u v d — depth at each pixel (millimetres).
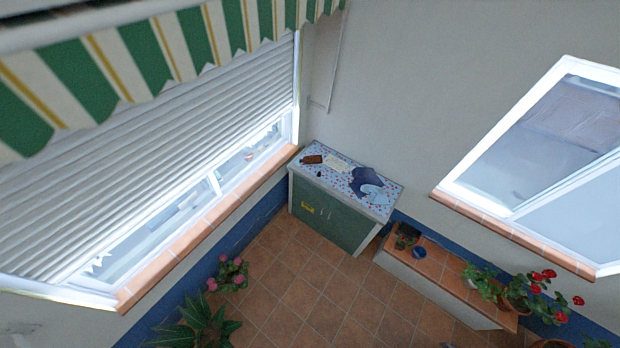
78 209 882
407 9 1134
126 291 1346
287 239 2543
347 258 2450
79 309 1064
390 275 2365
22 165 683
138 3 508
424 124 1460
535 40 946
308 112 2023
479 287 1746
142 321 1546
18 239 769
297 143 2177
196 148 1223
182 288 1770
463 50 1106
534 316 1973
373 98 1557
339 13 1336
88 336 1201
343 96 1692
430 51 1189
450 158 1503
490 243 1752
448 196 1757
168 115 991
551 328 1943
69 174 796
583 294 1559
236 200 1783
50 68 435
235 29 724
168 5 545
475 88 1175
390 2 1157
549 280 1620
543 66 980
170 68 620
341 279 2313
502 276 1897
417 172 1734
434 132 1454
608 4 791
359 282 2306
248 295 2176
